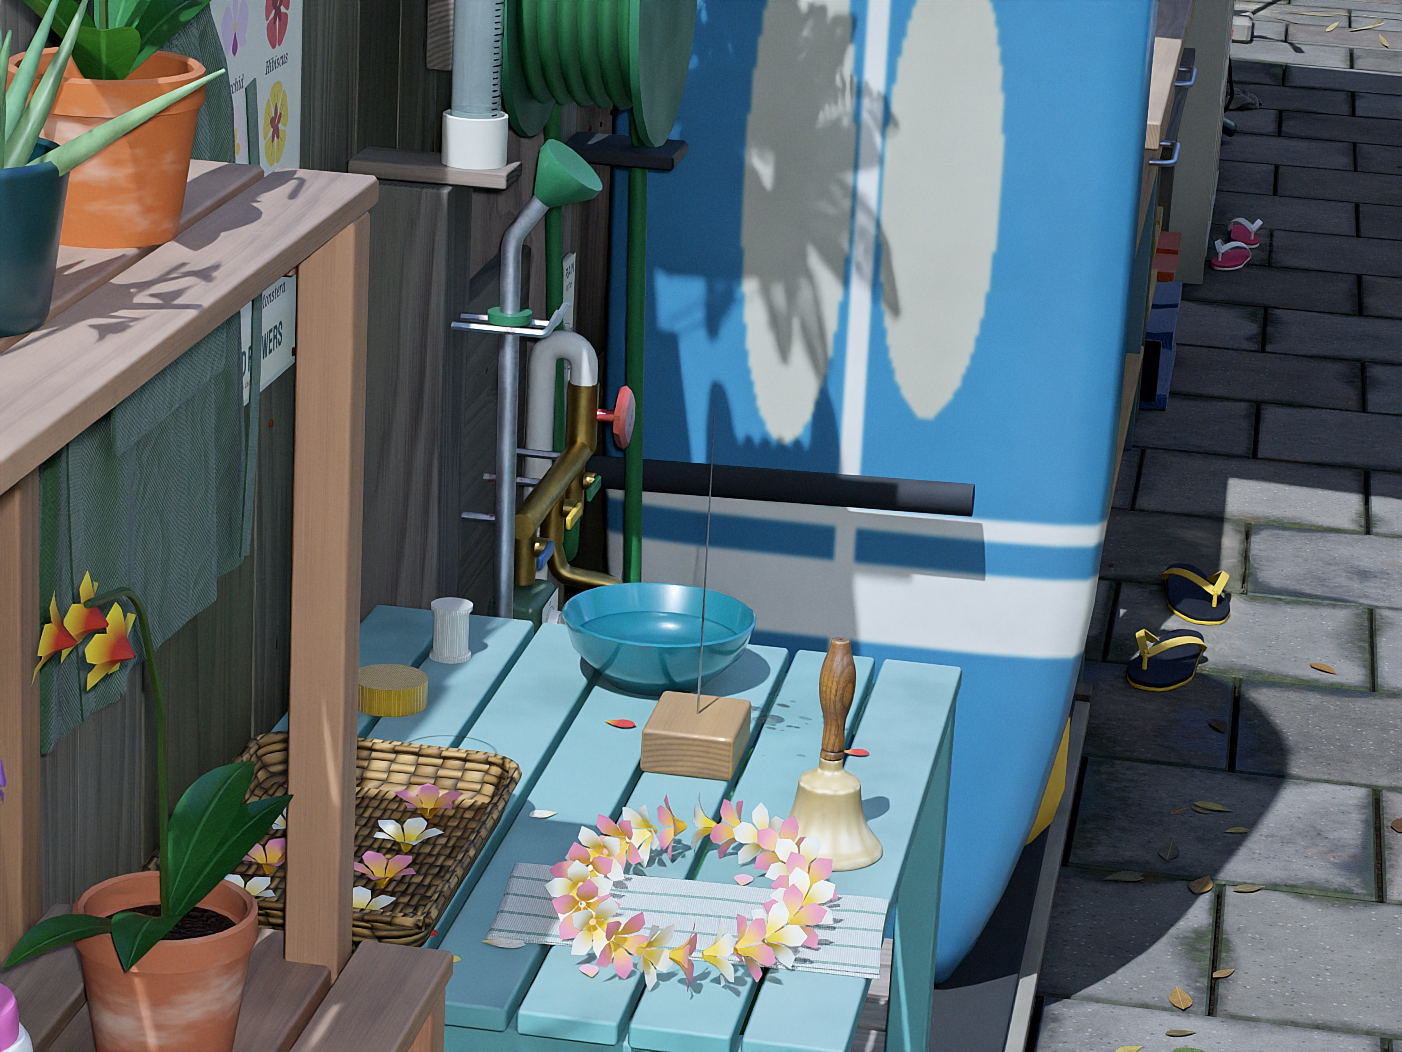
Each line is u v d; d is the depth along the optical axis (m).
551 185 2.843
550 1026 2.210
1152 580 5.596
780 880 2.374
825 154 3.560
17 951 1.870
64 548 2.202
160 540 2.394
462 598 3.142
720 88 3.557
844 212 3.576
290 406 2.847
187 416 2.418
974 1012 3.851
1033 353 3.594
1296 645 5.326
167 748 2.602
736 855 2.470
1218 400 6.683
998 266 3.568
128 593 1.849
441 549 2.945
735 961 2.296
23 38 2.149
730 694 2.784
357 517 2.053
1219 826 4.605
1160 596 5.520
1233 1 8.291
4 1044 1.752
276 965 2.115
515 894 2.376
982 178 3.540
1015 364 3.599
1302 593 5.574
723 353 3.650
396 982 2.101
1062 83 3.497
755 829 2.442
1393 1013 4.078
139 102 1.776
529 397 3.269
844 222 3.580
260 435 2.767
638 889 2.399
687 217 3.611
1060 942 4.222
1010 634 3.701
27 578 2.091
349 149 2.952
